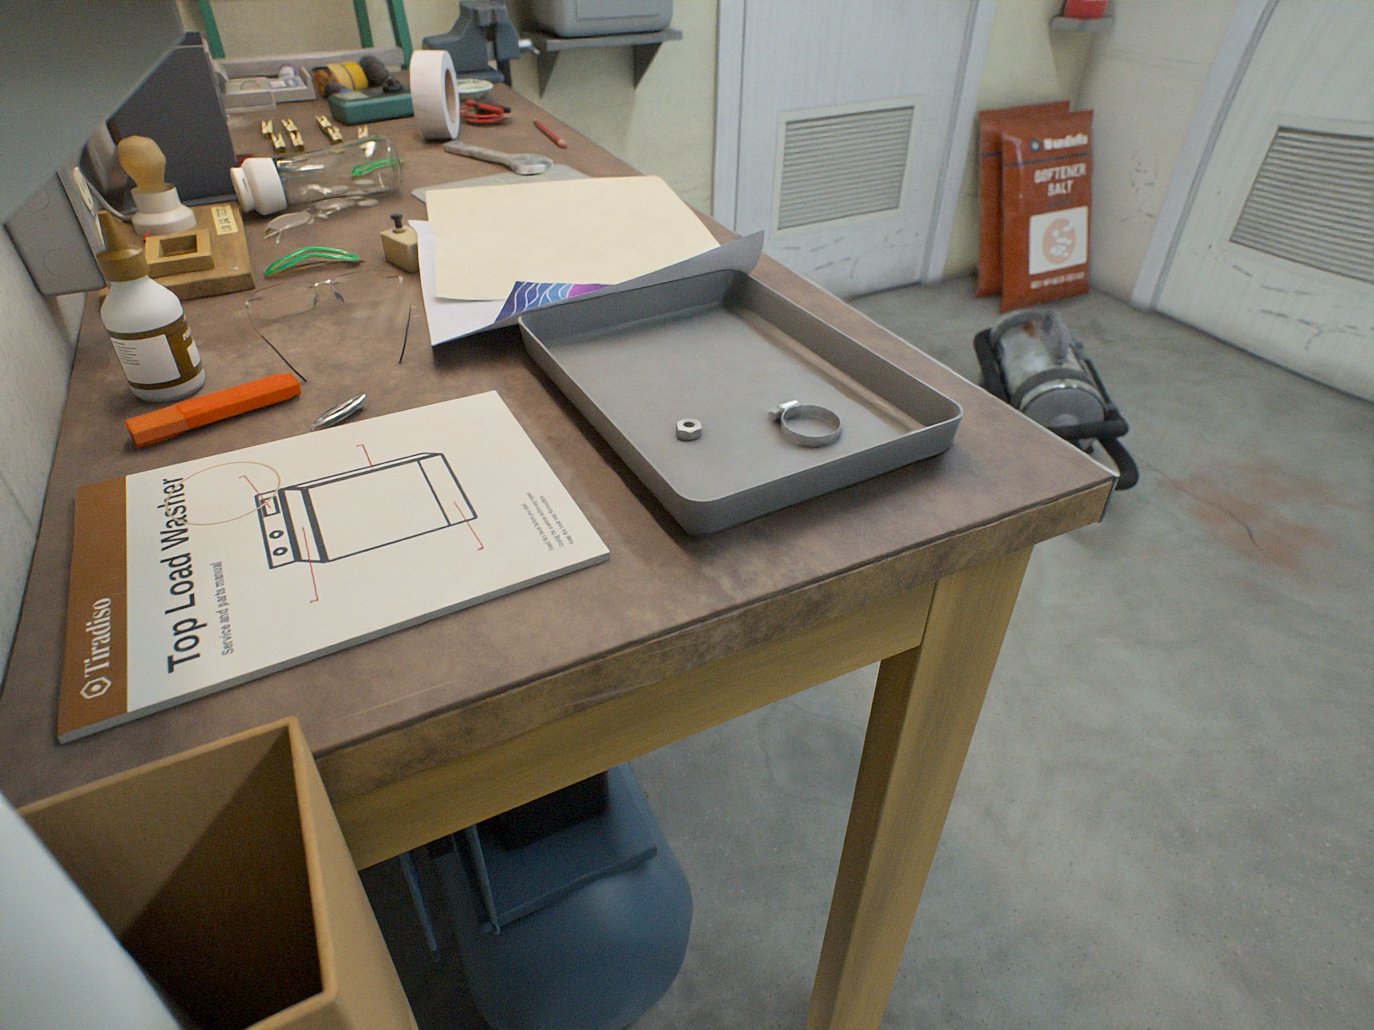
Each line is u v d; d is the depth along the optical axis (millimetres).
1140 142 2739
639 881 929
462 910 957
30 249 660
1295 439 2216
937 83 2637
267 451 585
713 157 2438
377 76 1544
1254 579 1782
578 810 924
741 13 2240
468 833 843
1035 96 2830
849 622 563
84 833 343
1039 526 563
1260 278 2512
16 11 242
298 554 498
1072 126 2729
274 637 445
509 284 833
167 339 628
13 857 203
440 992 1131
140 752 394
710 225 977
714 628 472
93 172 1054
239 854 386
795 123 2508
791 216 2671
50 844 339
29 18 244
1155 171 2718
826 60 2435
